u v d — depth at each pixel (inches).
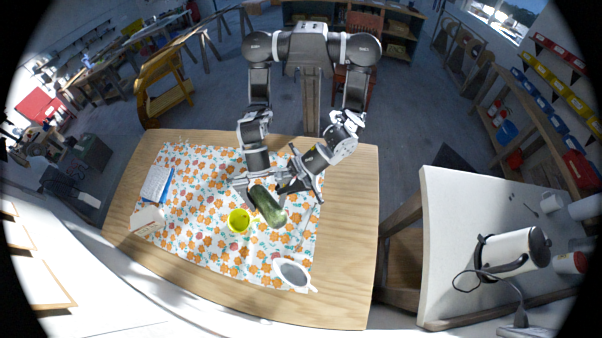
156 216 20.98
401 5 74.72
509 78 43.44
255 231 21.92
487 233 18.20
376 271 41.87
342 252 20.37
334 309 17.15
